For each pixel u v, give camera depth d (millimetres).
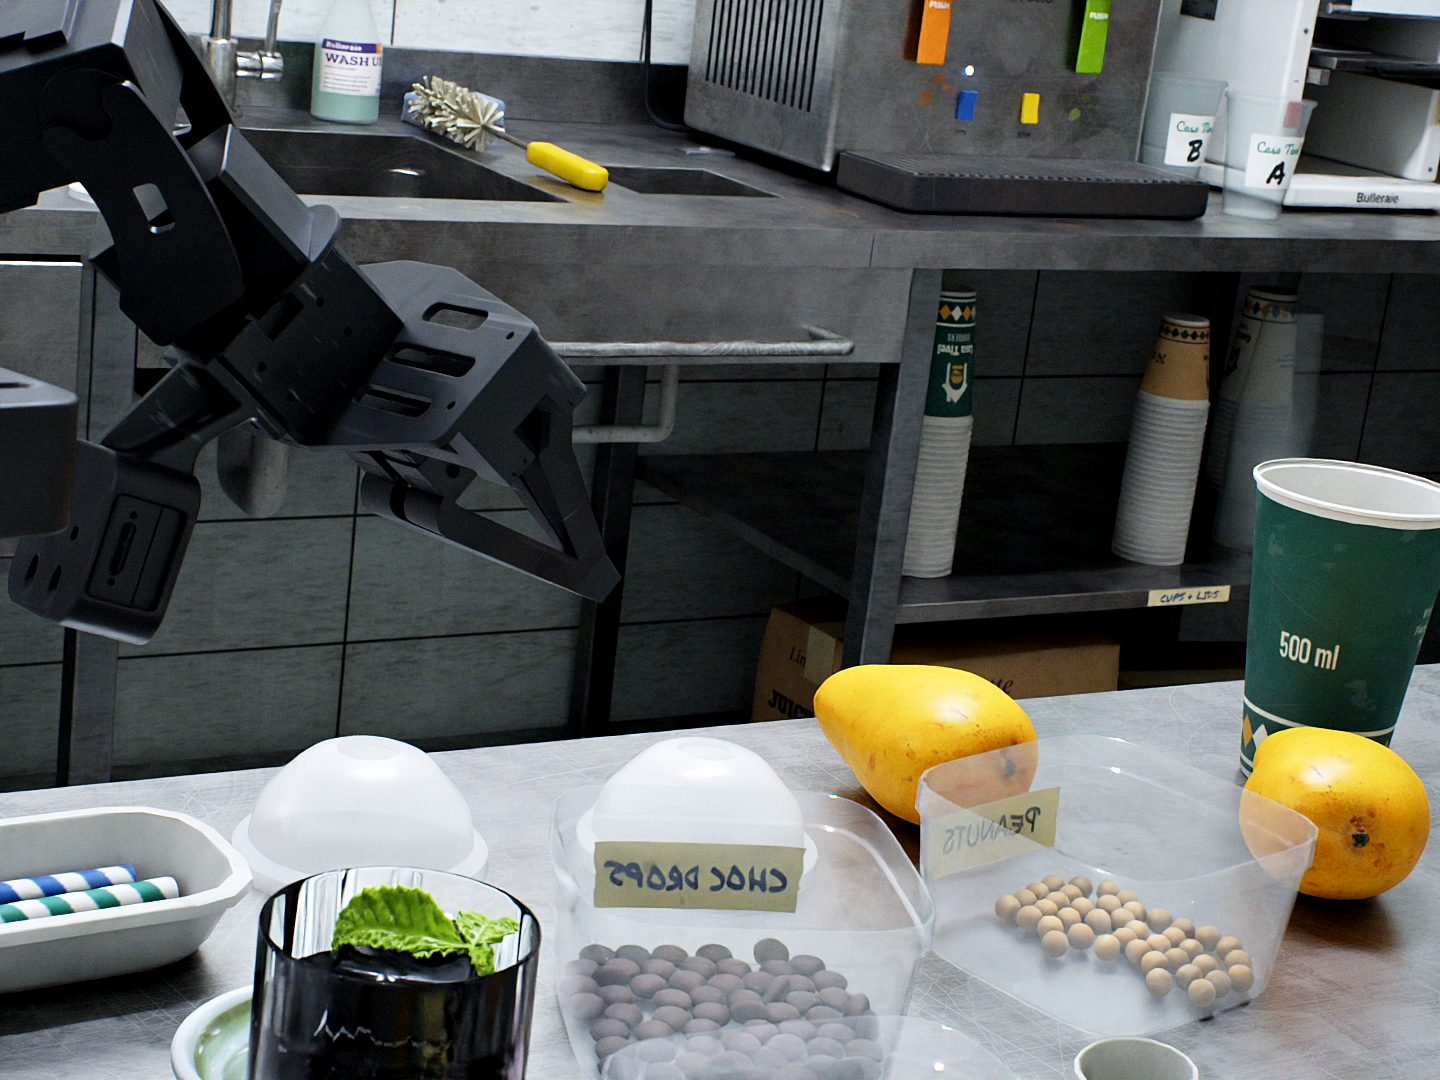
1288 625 1131
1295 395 3617
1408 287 3664
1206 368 2836
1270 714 1147
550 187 2451
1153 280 3431
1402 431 3740
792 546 2774
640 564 3156
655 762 990
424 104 2684
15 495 481
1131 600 2768
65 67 658
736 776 984
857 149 2661
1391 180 3012
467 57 2838
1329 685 1129
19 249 2037
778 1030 862
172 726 2907
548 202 2365
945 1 2643
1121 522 2883
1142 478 2854
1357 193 2924
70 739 2196
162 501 686
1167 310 3458
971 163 2668
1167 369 2825
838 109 2636
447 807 953
